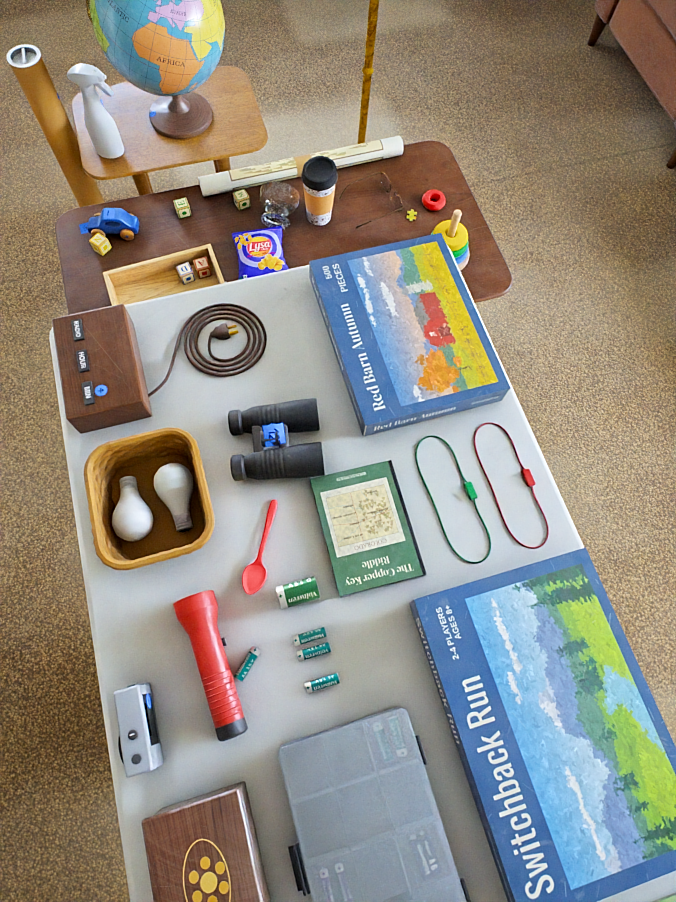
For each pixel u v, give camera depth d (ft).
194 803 2.339
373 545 2.942
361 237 5.014
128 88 5.378
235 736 2.544
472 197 5.217
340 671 2.766
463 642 2.660
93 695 4.911
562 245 6.799
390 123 7.410
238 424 3.062
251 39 7.886
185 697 2.703
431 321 3.276
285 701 2.711
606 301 6.534
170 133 5.139
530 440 3.230
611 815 2.431
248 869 2.262
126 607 2.838
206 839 2.293
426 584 2.927
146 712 2.521
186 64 4.390
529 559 2.990
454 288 3.362
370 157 5.231
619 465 5.825
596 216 6.973
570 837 2.398
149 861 2.261
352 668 2.773
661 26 6.810
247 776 2.596
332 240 4.992
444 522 3.045
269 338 3.409
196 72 4.503
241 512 3.028
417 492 3.099
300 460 2.960
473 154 7.266
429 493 3.090
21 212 6.708
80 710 4.867
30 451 5.671
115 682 2.716
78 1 8.045
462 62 7.862
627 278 6.659
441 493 3.102
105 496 2.945
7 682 4.925
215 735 2.650
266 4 8.154
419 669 2.781
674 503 5.700
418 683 2.758
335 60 7.793
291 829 2.529
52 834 4.546
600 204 7.043
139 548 2.927
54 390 5.913
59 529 5.406
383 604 2.884
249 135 5.218
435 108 7.533
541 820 2.416
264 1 8.175
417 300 3.324
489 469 3.160
